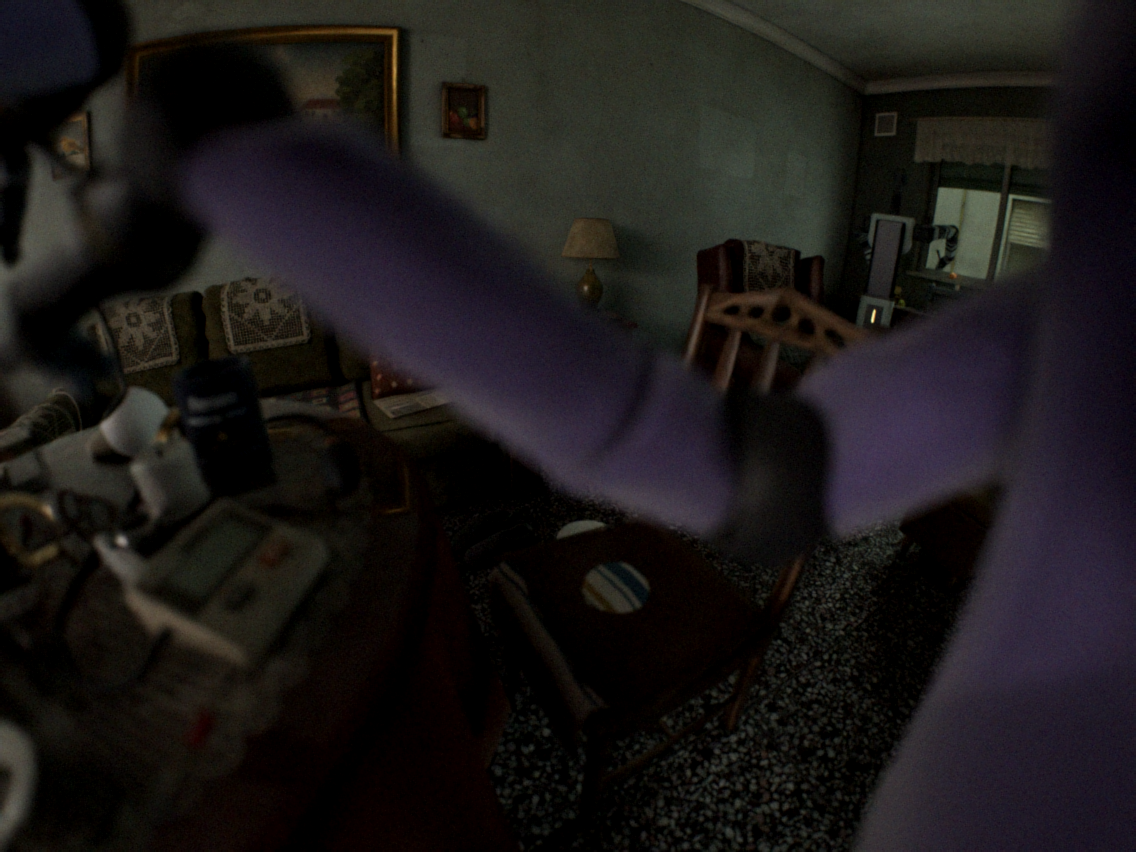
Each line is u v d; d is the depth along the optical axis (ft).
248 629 0.800
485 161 6.270
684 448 0.540
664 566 2.492
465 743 1.153
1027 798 0.207
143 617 0.759
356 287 0.407
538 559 2.546
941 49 5.768
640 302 8.581
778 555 0.606
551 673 1.921
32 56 0.260
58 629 0.708
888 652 3.353
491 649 3.591
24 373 4.073
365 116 5.219
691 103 7.244
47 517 0.915
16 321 0.237
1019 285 0.421
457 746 1.076
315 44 4.462
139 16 3.131
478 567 4.494
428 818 0.919
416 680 0.944
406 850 0.839
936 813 0.304
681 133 7.433
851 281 10.972
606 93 6.550
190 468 1.251
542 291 0.479
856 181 10.010
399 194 0.399
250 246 0.375
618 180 7.333
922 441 0.467
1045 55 4.231
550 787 2.499
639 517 3.080
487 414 0.524
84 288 0.342
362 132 0.396
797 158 8.851
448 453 4.840
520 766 2.634
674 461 0.540
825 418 0.618
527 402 0.496
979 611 0.414
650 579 2.405
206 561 0.892
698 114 7.401
